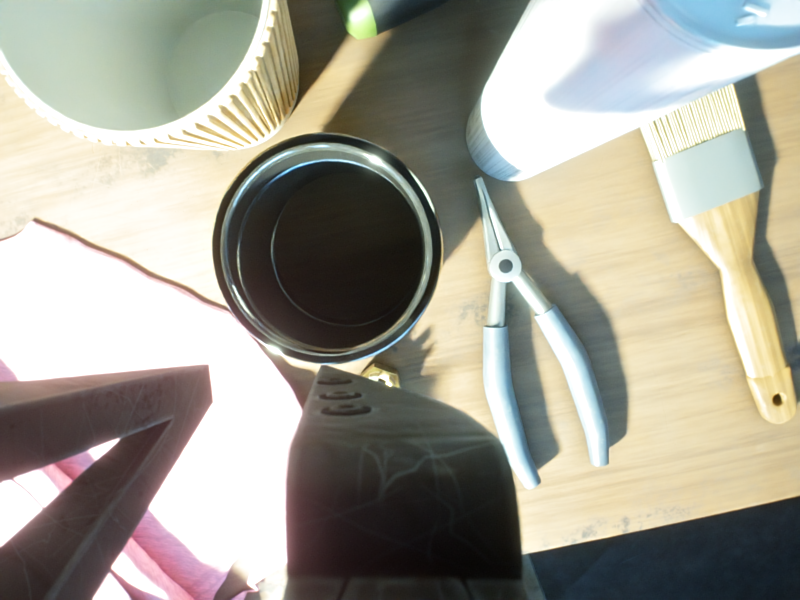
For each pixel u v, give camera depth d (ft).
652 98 0.356
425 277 0.679
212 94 0.885
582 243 0.924
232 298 0.686
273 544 0.939
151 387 0.306
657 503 0.994
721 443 0.974
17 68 0.554
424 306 0.684
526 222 0.920
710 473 0.984
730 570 4.138
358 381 0.288
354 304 0.946
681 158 0.864
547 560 4.145
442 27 0.874
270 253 0.910
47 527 0.260
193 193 0.921
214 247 0.676
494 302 0.904
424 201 0.664
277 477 0.912
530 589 2.954
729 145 0.856
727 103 0.849
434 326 0.949
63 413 0.233
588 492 0.992
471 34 0.875
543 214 0.917
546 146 0.578
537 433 0.976
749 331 0.910
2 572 0.238
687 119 0.858
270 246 0.911
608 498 0.994
